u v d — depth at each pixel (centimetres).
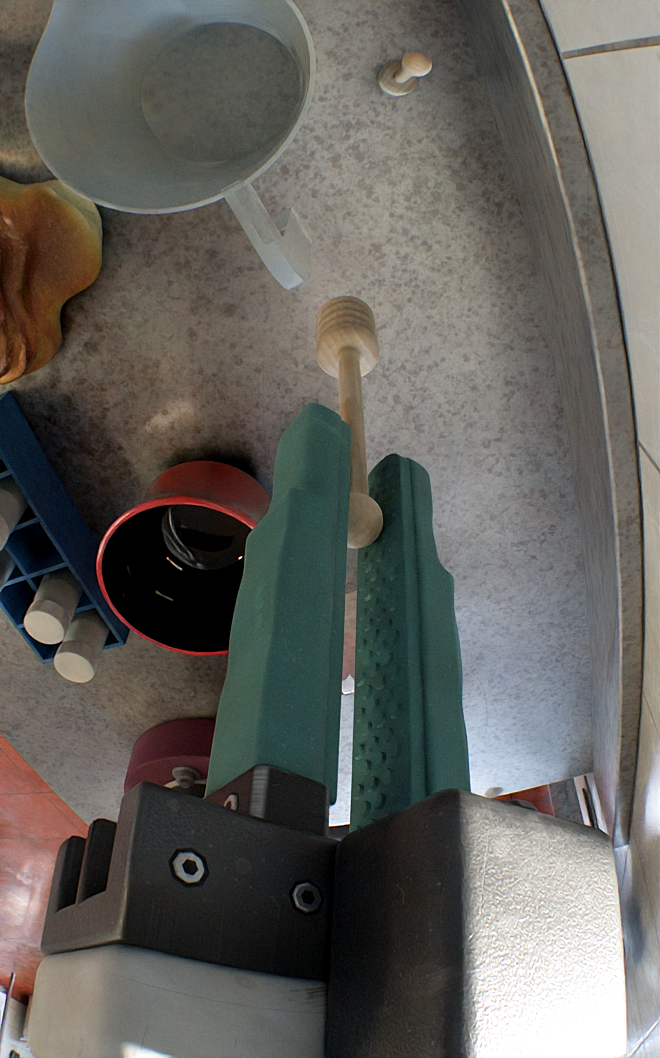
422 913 5.9
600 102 20.6
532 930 6.0
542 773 65.4
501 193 34.8
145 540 45.9
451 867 6.1
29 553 46.6
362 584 15.4
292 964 6.6
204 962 6.1
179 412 43.5
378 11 28.4
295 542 12.6
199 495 38.8
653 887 45.7
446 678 12.8
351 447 17.3
